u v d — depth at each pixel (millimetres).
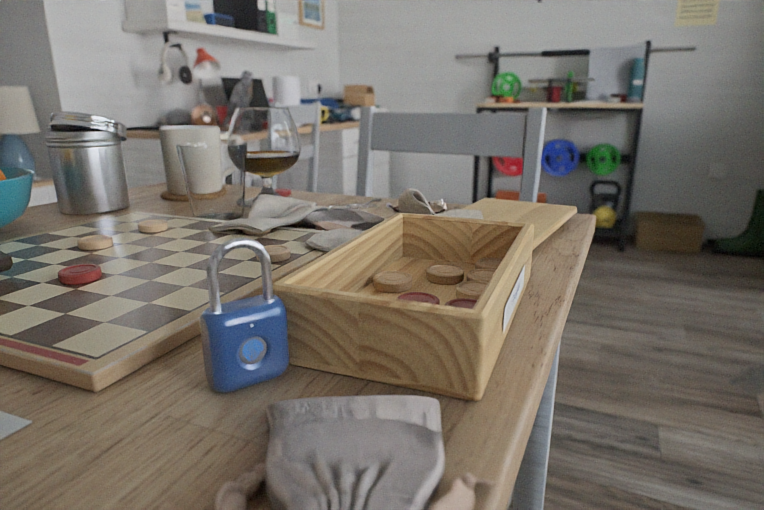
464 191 3926
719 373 1768
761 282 2628
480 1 3533
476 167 3380
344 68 4060
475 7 3556
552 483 1267
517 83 3574
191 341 319
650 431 1463
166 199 754
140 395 261
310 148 2411
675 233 3120
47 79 2145
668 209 3399
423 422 215
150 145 2250
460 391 255
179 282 387
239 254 456
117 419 242
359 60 3993
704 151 3234
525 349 308
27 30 2118
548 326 338
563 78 3158
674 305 2343
